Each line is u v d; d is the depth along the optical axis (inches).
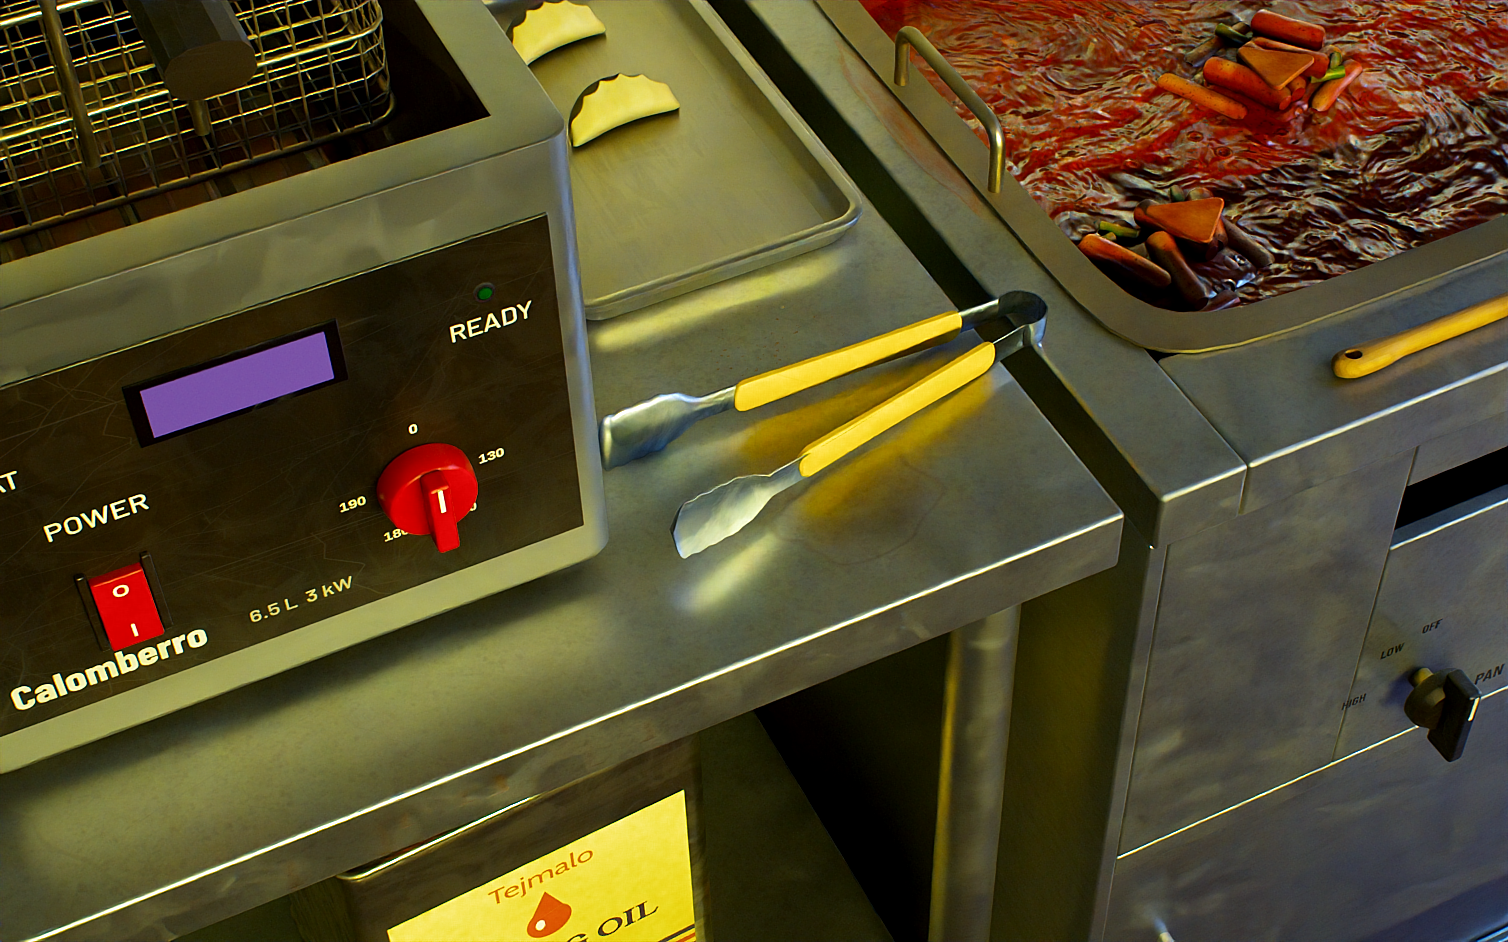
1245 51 55.62
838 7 55.31
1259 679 51.20
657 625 42.39
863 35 54.52
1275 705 52.37
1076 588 49.54
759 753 70.75
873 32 54.60
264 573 38.88
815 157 50.29
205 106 36.07
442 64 37.76
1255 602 48.83
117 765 40.45
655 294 47.89
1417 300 47.99
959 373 46.00
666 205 50.40
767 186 50.78
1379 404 45.93
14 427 34.42
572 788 54.11
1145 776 51.87
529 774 41.11
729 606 42.67
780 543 43.71
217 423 36.16
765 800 69.54
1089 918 55.66
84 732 39.64
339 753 40.53
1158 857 55.08
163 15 26.12
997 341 46.40
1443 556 51.18
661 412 44.56
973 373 46.37
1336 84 55.89
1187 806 53.79
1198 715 51.06
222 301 34.68
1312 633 50.87
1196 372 46.66
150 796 39.98
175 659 39.32
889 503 44.36
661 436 44.94
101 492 36.05
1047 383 47.30
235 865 39.11
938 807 52.64
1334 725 54.37
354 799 39.85
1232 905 59.24
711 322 47.97
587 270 48.99
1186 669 49.44
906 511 44.21
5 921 38.30
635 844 57.05
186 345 34.84
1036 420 45.82
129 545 37.07
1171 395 46.22
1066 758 53.46
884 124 52.38
